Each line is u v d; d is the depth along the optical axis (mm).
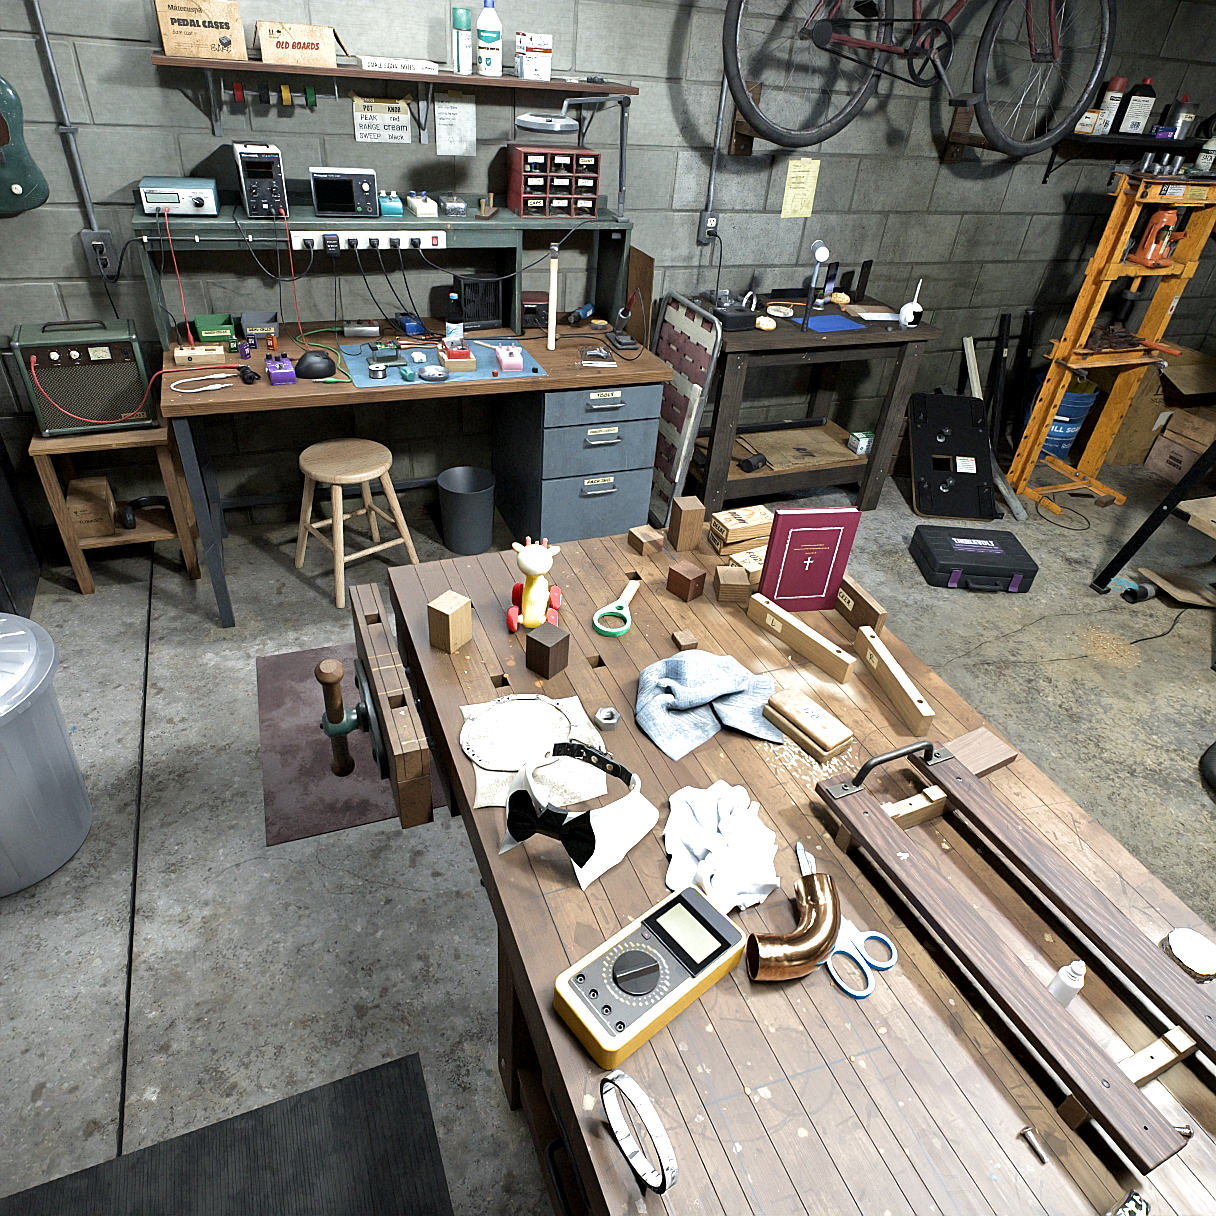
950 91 2747
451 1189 1427
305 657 2531
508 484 3156
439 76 2355
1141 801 2316
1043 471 4127
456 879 1934
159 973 1696
